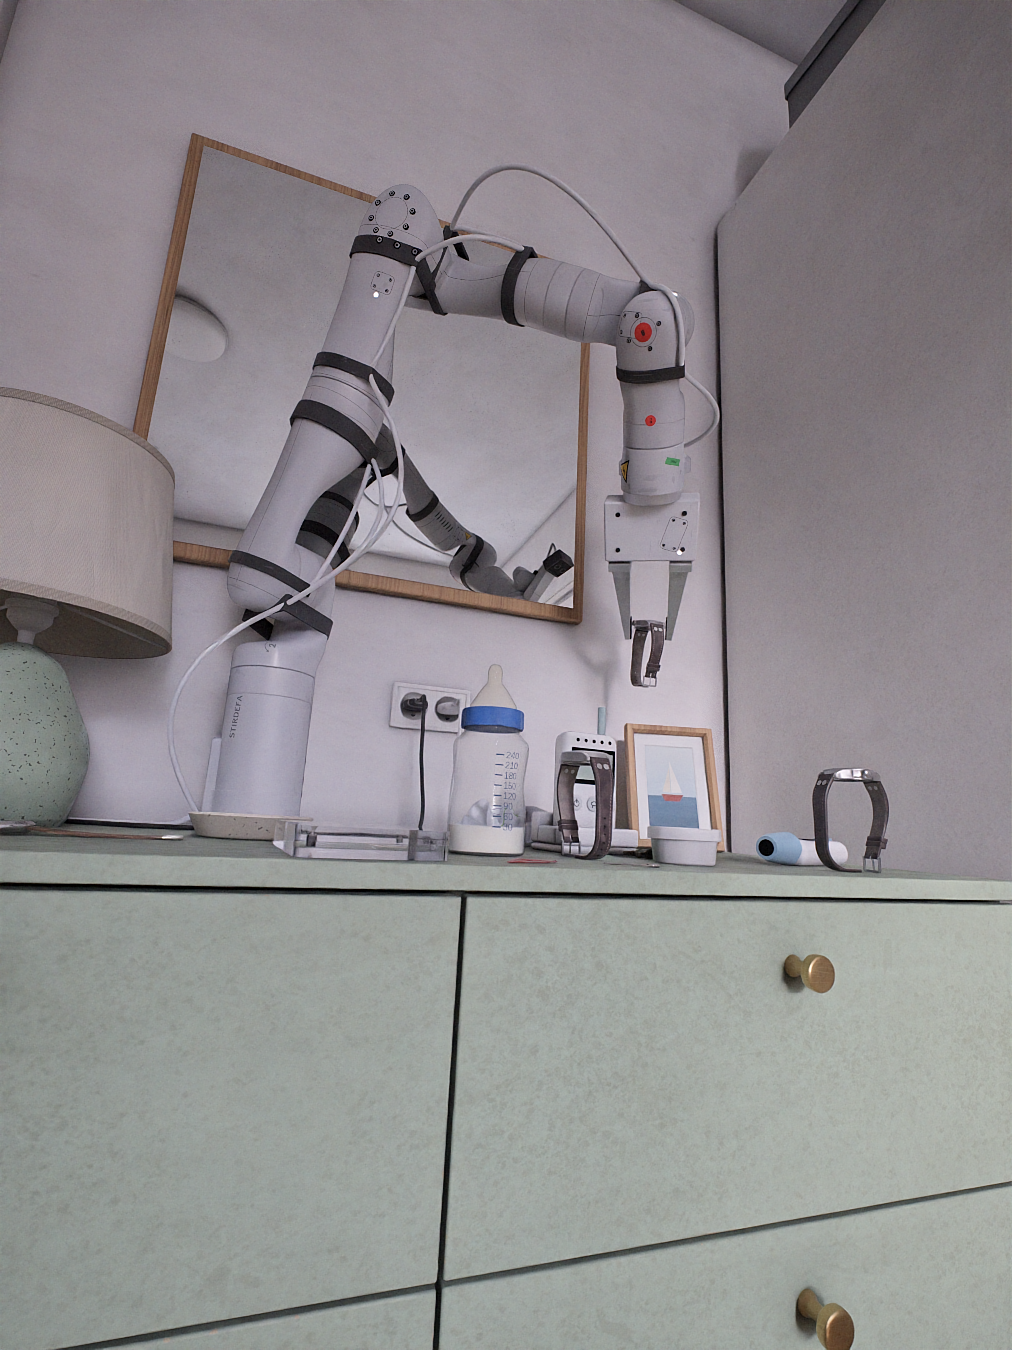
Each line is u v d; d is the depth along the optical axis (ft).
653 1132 1.342
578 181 3.919
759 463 3.482
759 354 3.594
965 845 2.199
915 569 2.506
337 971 1.201
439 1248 1.205
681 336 2.103
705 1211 1.347
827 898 2.398
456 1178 1.202
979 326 2.374
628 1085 1.343
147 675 2.629
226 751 2.182
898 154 2.829
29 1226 0.992
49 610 2.020
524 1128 1.259
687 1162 1.354
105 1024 1.070
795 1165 1.434
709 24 4.621
